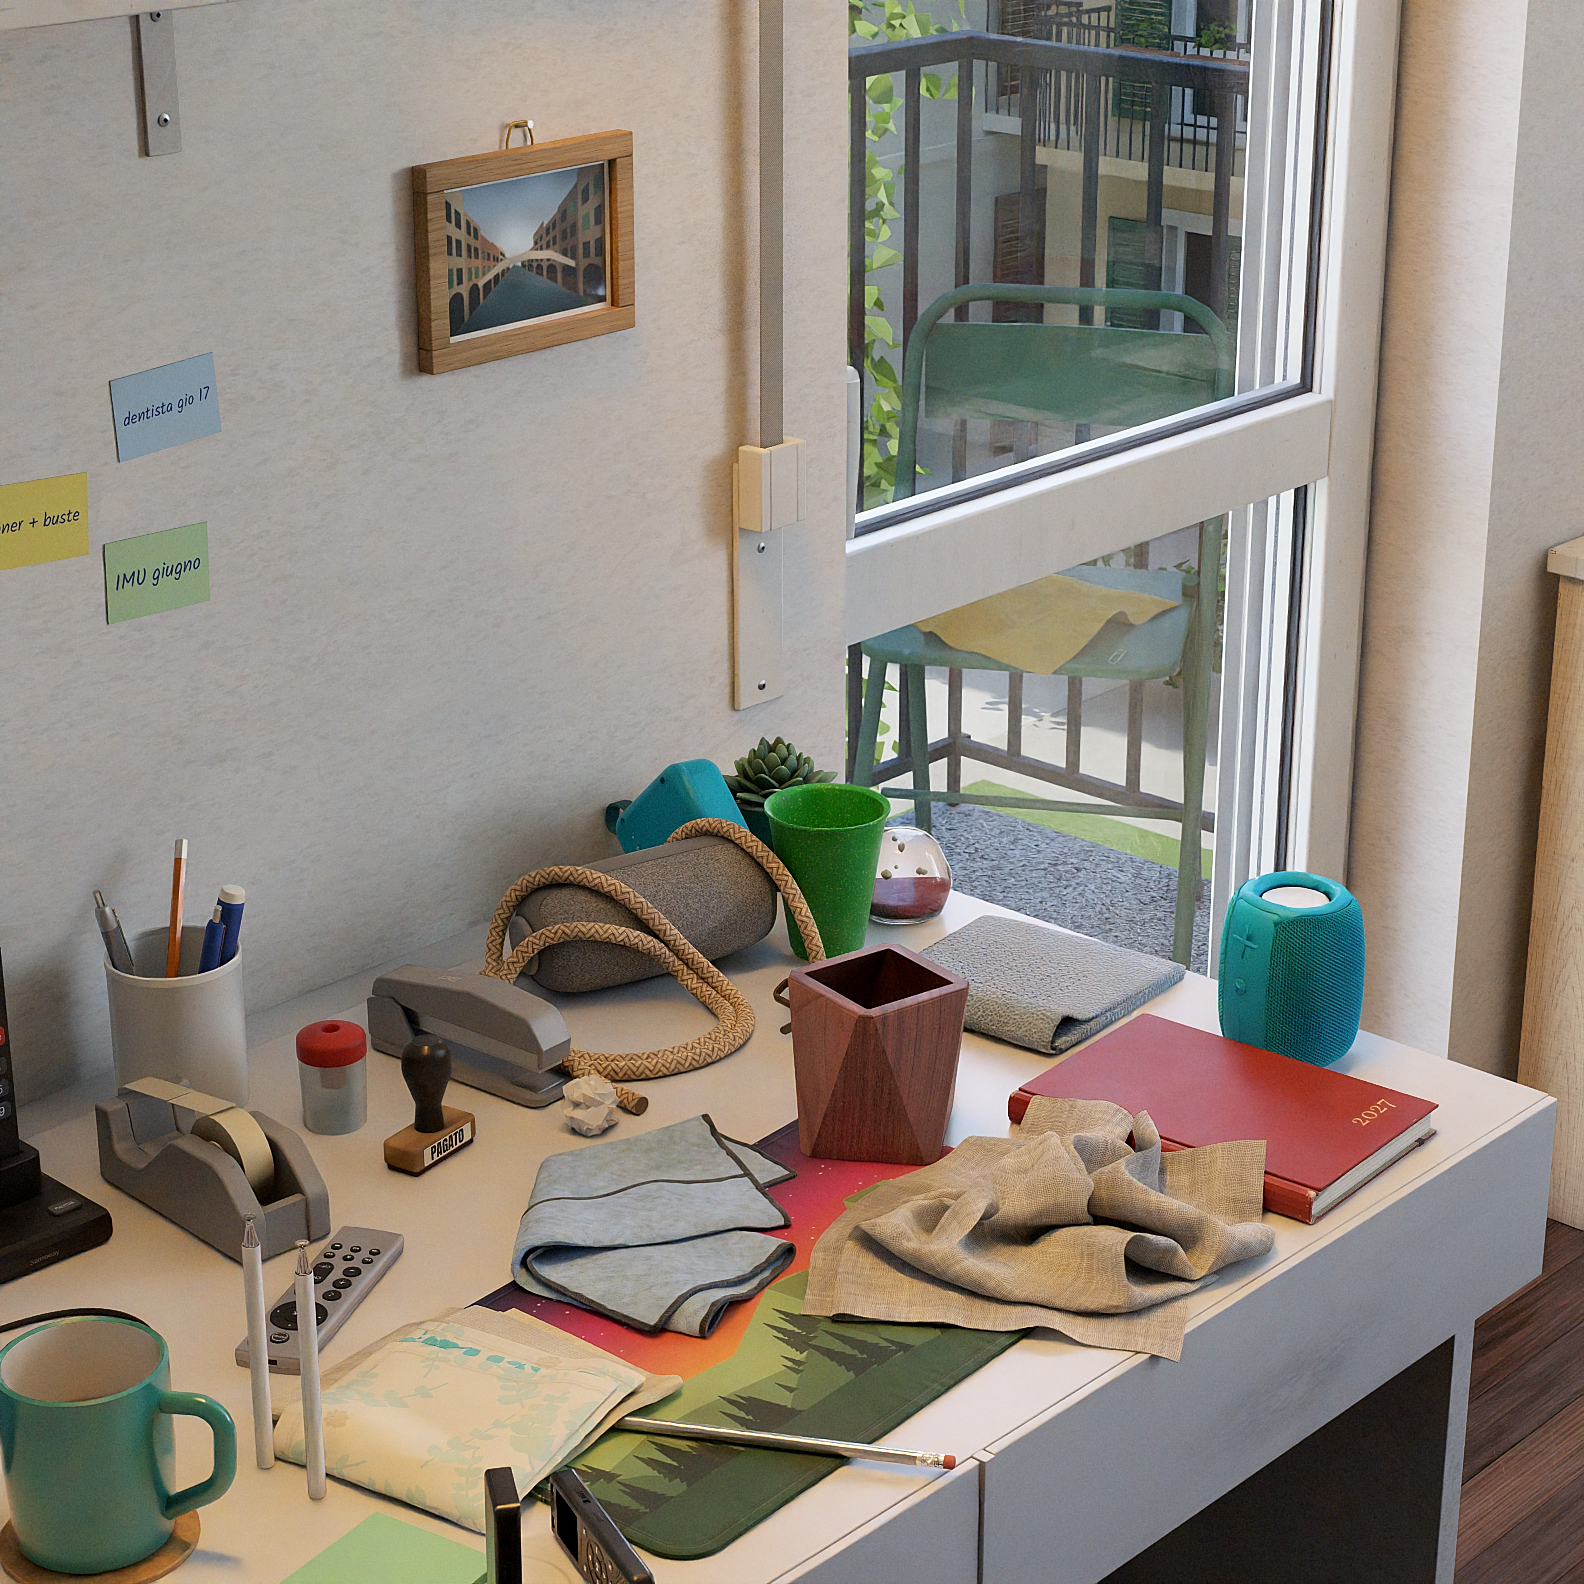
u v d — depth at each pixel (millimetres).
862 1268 1837
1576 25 3086
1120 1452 1768
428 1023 2087
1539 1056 3445
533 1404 1678
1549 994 3416
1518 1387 3179
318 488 2098
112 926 1993
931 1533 1653
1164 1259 1824
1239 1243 1833
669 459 2328
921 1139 1952
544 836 2328
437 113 2094
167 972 2032
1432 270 3157
